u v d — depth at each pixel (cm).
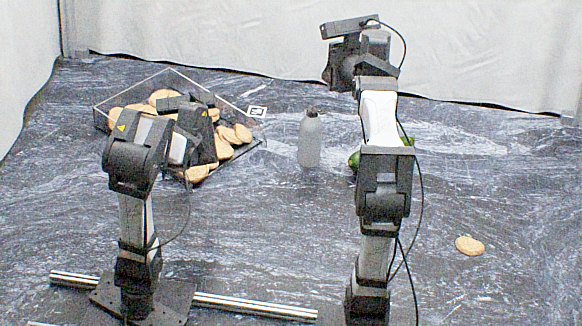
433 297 240.4
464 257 250.5
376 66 218.2
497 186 270.0
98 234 249.5
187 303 231.4
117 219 253.6
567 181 273.0
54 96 287.7
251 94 293.1
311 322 232.4
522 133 286.8
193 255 246.1
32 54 281.1
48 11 288.3
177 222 254.0
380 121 204.9
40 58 285.8
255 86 295.9
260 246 249.5
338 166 272.4
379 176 270.4
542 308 239.7
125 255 218.9
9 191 258.8
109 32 299.6
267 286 240.2
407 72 294.0
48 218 252.6
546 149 282.2
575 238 257.3
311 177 268.7
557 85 289.6
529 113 309.3
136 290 222.6
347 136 281.7
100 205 256.9
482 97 295.2
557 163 278.1
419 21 284.4
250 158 272.9
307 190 265.0
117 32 300.2
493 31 282.8
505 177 272.8
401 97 295.8
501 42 284.8
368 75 219.8
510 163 277.1
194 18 292.7
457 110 292.8
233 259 245.9
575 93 288.9
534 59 284.9
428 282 243.8
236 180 266.3
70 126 278.6
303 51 293.7
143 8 293.1
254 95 292.8
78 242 247.2
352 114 288.9
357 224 256.8
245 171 269.0
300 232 253.7
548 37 280.2
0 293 234.3
